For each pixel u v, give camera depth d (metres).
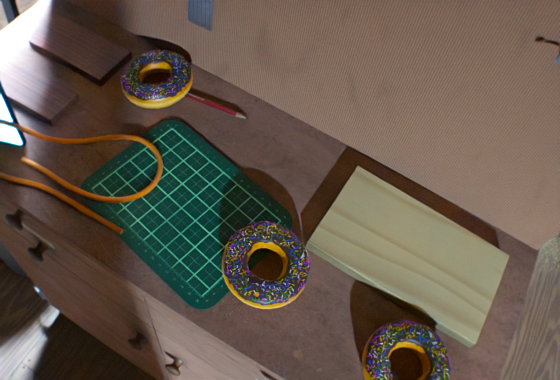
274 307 0.582
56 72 0.744
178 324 0.687
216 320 0.582
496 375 0.587
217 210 0.653
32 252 0.767
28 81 0.710
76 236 0.611
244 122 0.739
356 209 0.665
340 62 0.633
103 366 1.368
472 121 0.592
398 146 0.688
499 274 0.642
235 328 0.580
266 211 0.662
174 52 0.748
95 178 0.653
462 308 0.610
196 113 0.736
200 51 0.754
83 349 1.384
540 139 0.556
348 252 0.631
